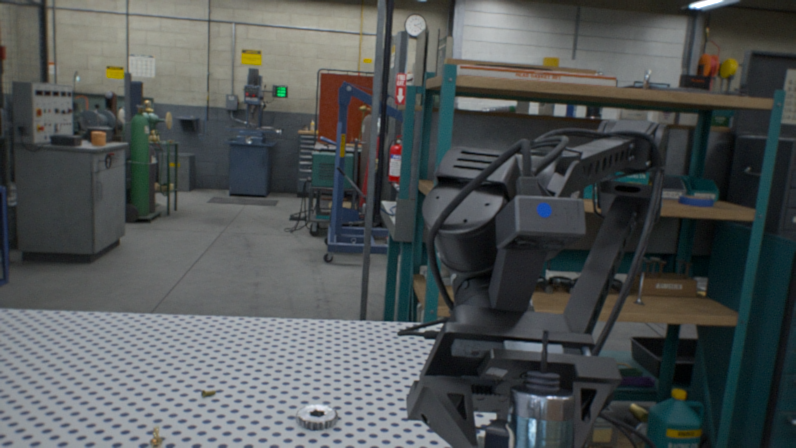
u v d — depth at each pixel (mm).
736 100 2023
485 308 432
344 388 1121
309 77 9551
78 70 9191
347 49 9537
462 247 434
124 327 1341
